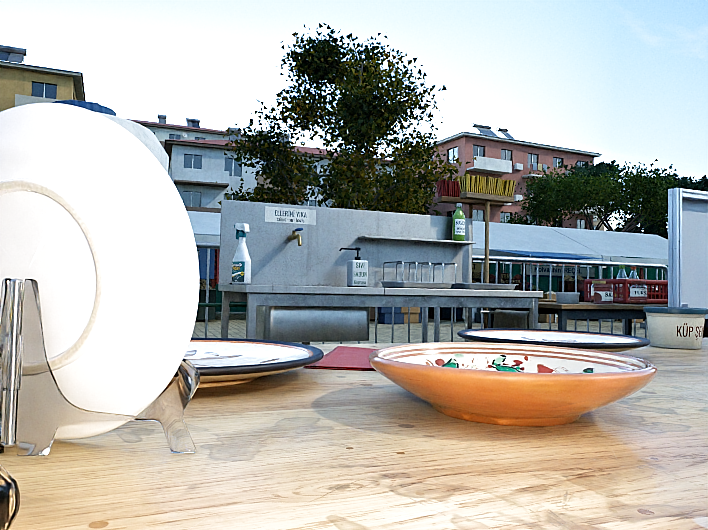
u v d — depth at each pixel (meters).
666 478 0.279
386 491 0.253
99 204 0.292
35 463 0.281
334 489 0.254
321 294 2.351
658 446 0.337
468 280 3.284
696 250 2.909
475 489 0.258
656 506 0.242
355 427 0.367
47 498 0.236
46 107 0.306
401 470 0.282
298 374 0.584
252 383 0.524
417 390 0.383
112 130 0.297
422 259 3.176
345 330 2.483
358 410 0.418
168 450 0.308
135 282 0.291
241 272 2.526
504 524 0.220
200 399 0.446
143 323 0.293
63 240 0.295
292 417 0.392
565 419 0.386
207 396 0.459
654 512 0.235
